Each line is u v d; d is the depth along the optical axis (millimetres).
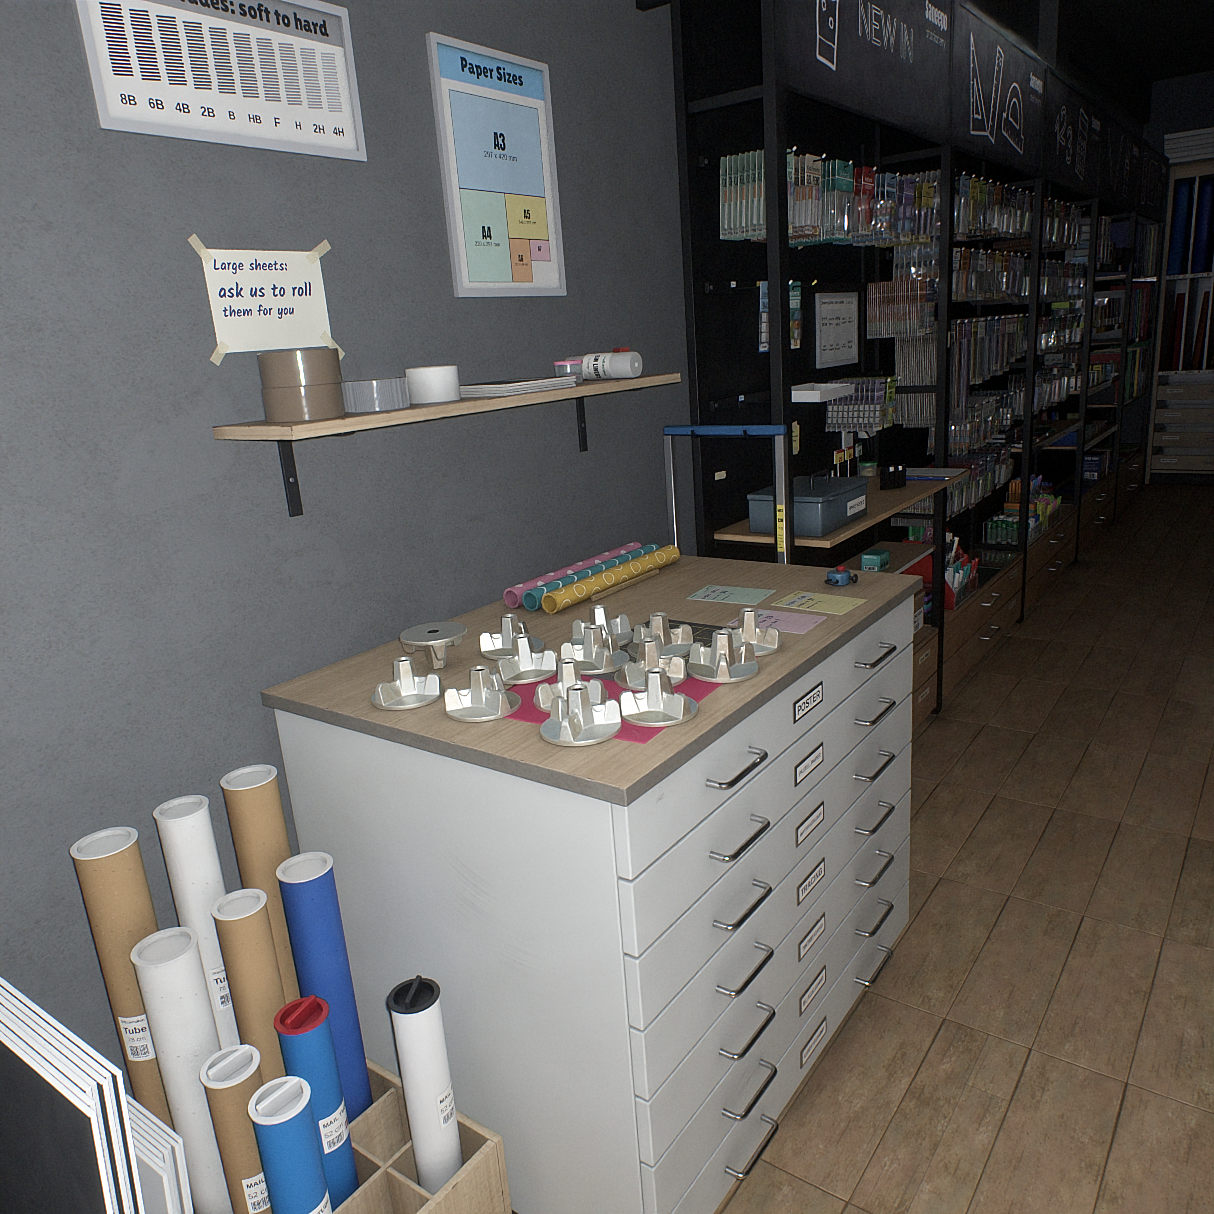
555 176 1971
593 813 1158
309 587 1599
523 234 1920
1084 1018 1928
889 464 3446
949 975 2083
